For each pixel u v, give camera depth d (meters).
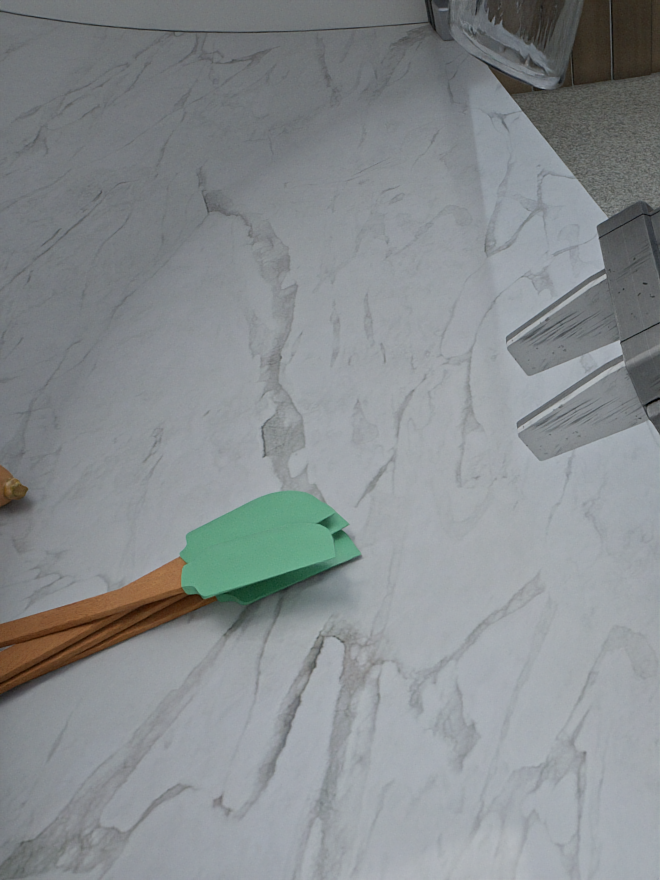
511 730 0.463
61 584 0.524
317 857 0.418
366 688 0.479
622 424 0.401
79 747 0.455
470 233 0.790
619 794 0.439
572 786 0.442
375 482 0.584
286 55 1.022
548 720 0.467
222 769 0.447
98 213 0.795
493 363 0.668
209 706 0.471
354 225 0.796
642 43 3.228
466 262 0.759
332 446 0.606
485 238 0.785
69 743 0.456
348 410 0.631
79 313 0.700
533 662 0.491
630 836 0.425
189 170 0.852
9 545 0.544
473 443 0.610
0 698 0.473
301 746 0.456
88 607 0.486
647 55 3.260
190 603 0.510
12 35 0.975
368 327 0.696
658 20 3.210
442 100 0.966
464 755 0.453
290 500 0.544
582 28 3.132
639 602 0.520
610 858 0.418
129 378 0.651
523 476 0.589
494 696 0.477
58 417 0.621
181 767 0.448
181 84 0.960
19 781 0.442
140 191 0.823
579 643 0.500
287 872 0.413
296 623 0.507
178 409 0.629
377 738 0.459
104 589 0.522
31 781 0.442
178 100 0.938
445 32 1.061
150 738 0.458
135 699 0.474
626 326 0.365
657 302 0.362
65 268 0.738
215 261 0.754
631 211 0.392
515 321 0.704
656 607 0.518
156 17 1.024
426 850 0.420
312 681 0.482
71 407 0.628
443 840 0.423
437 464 0.596
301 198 0.826
